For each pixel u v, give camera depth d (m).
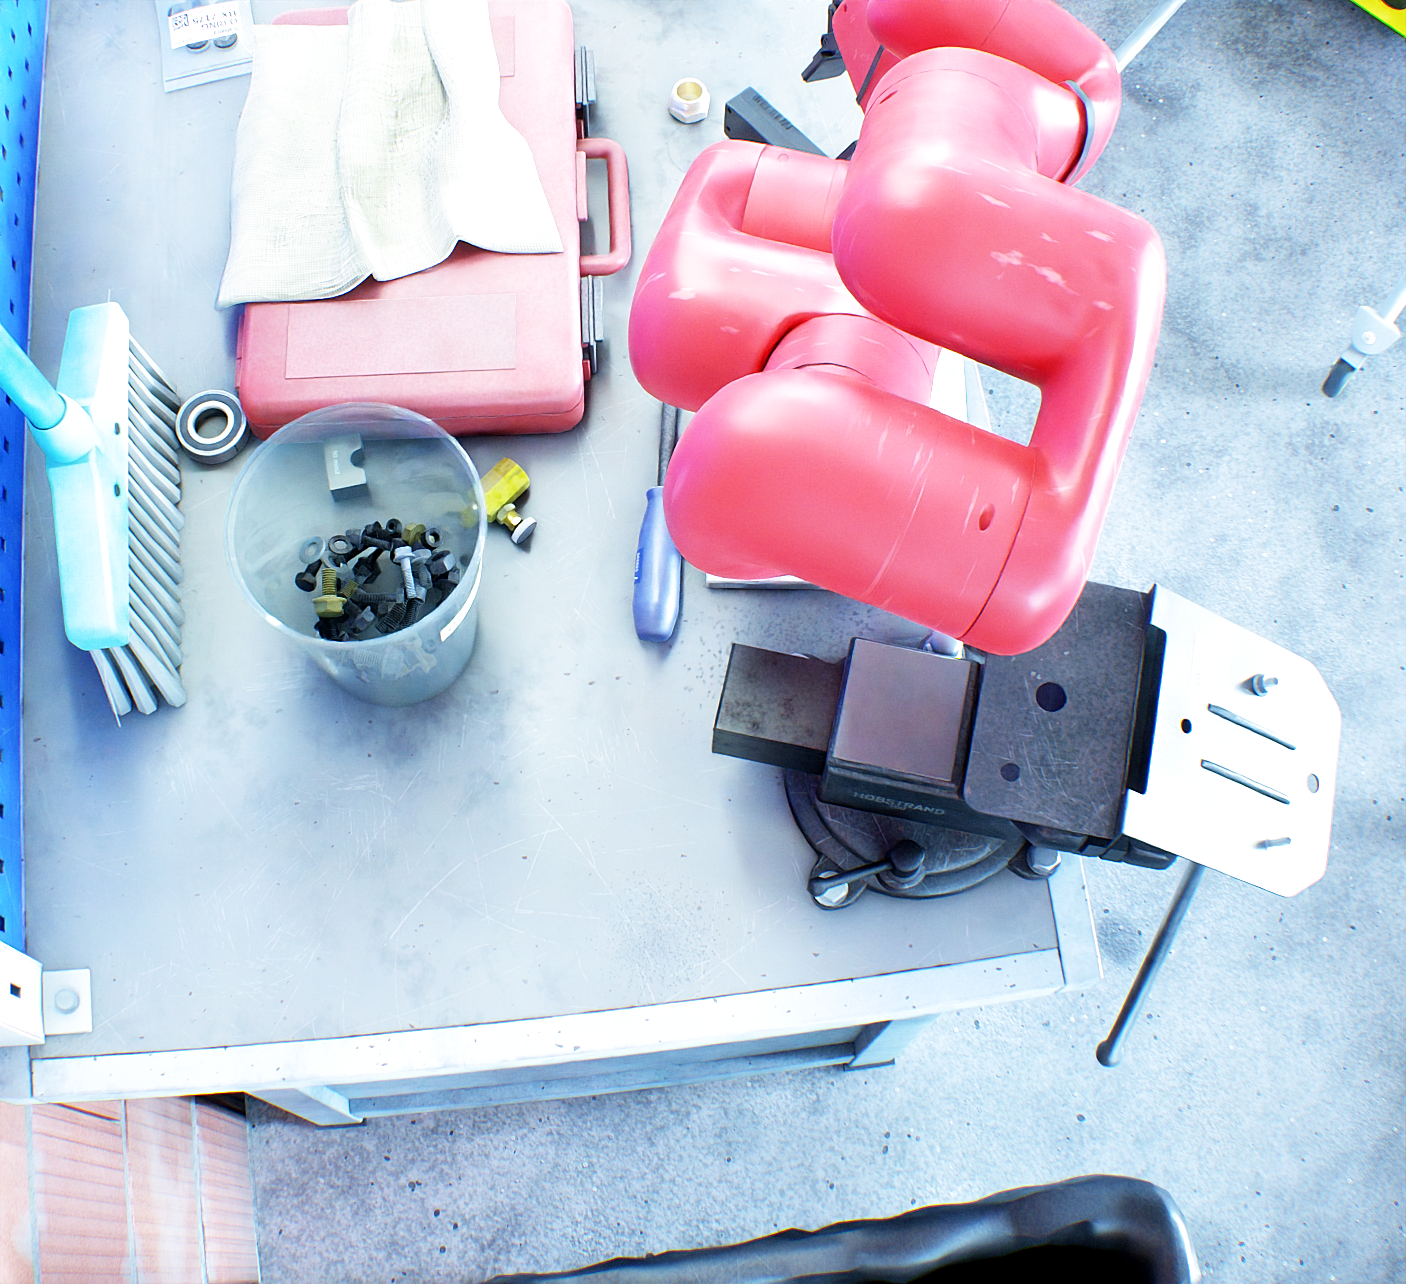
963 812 1.070
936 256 0.713
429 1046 1.096
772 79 1.393
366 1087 1.750
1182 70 2.464
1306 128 2.415
